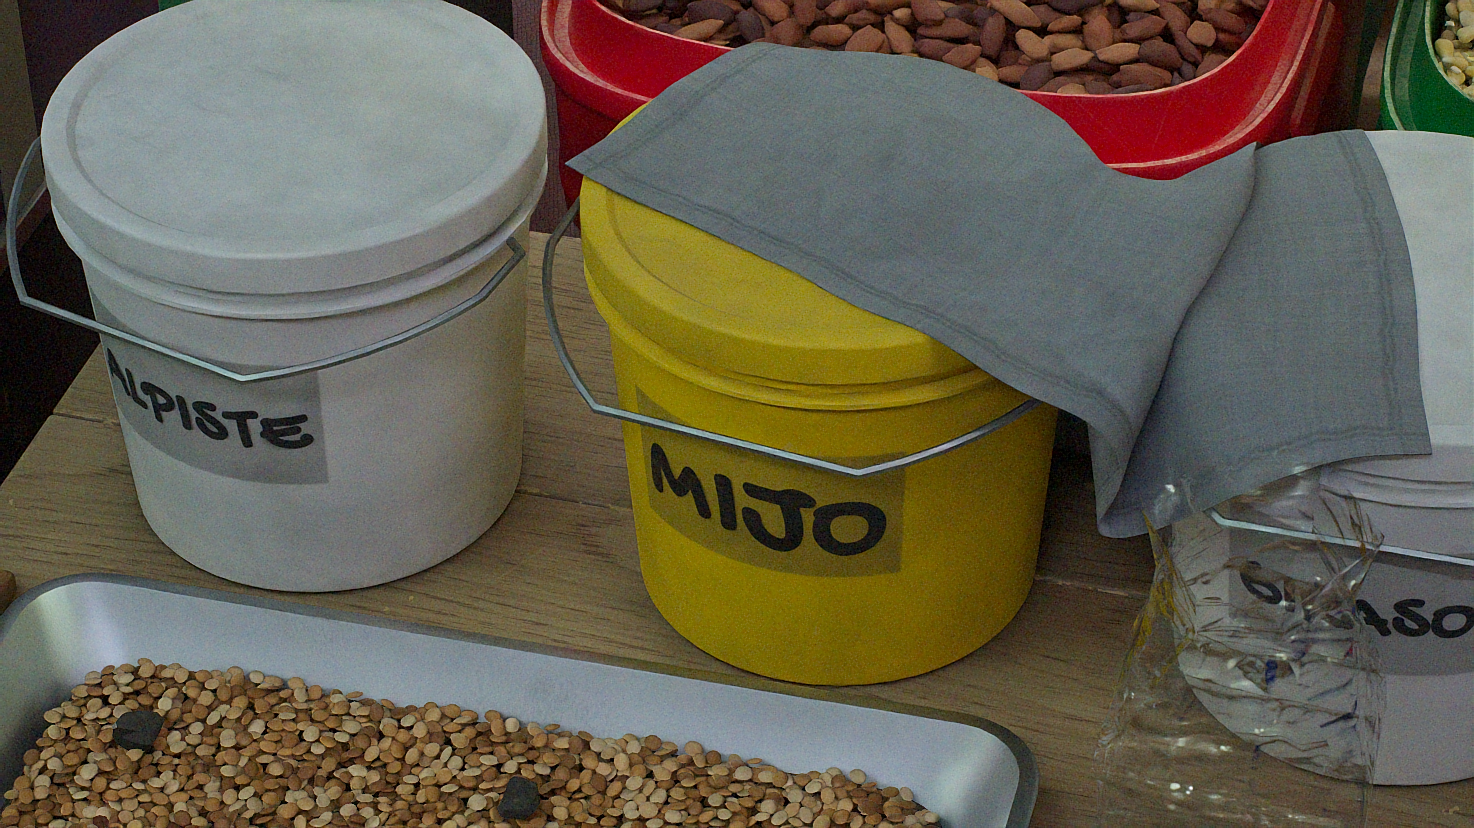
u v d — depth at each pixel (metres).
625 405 1.317
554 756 1.283
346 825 1.264
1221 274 1.253
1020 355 1.222
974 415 1.267
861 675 1.332
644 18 1.700
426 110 1.342
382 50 1.374
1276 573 1.247
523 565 1.393
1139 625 1.362
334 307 1.285
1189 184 1.275
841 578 1.299
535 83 1.350
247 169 1.311
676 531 1.320
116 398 1.378
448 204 1.290
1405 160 1.309
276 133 1.329
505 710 1.307
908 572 1.302
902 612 1.314
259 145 1.323
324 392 1.315
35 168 1.580
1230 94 1.625
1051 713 1.325
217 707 1.308
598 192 1.295
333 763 1.286
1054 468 1.435
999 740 1.263
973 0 1.720
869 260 1.261
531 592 1.381
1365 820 1.281
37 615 1.327
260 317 1.284
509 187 1.306
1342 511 1.214
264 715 1.304
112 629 1.336
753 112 1.336
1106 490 1.225
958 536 1.301
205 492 1.358
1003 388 1.268
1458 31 1.666
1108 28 1.666
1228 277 1.252
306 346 1.300
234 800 1.271
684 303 1.243
